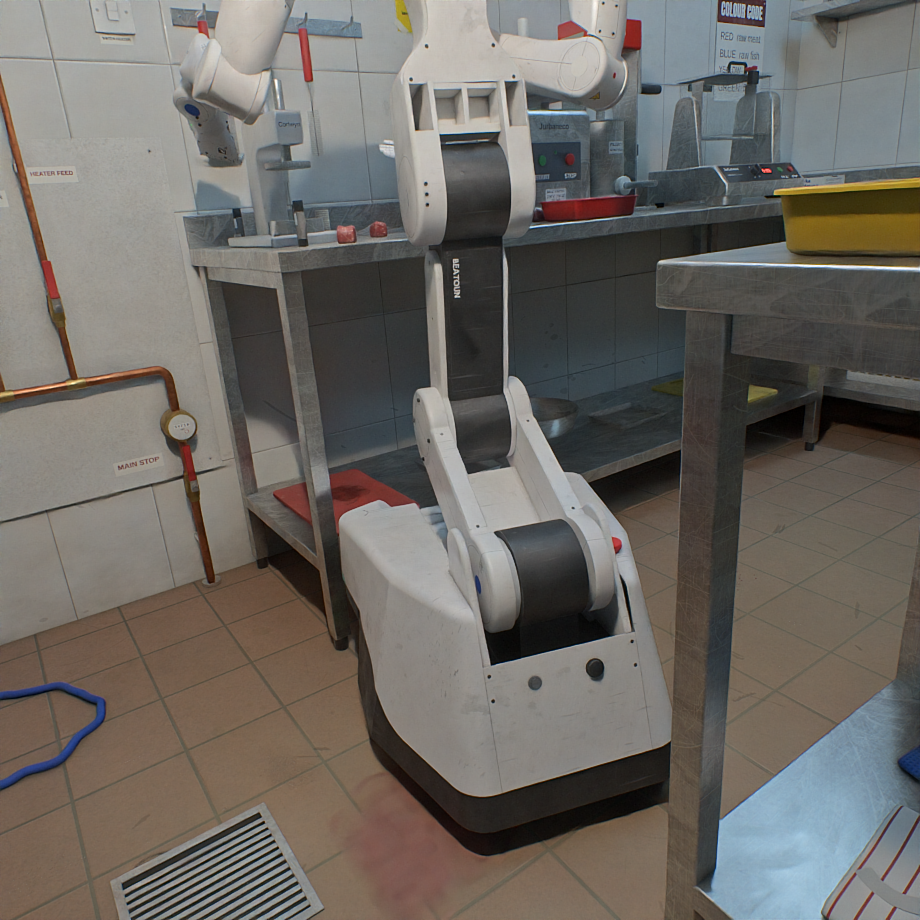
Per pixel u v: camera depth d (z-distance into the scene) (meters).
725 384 0.594
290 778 1.290
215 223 1.816
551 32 2.271
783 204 0.551
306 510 1.829
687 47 2.619
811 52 2.949
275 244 1.474
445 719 1.099
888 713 1.009
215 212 1.827
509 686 1.076
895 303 0.456
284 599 1.898
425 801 1.218
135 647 1.730
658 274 0.604
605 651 1.115
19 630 1.797
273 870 1.106
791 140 3.094
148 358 1.805
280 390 2.040
